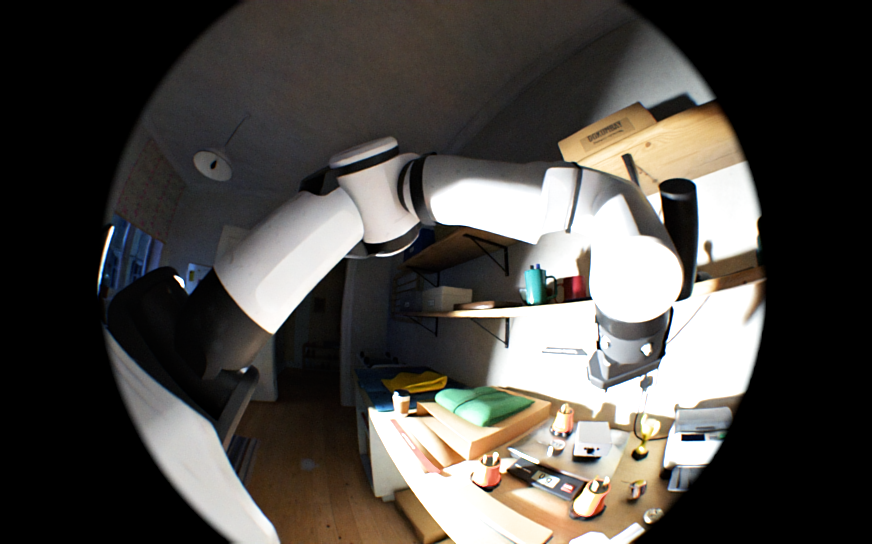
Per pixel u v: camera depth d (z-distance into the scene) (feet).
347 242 0.634
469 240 3.027
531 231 0.451
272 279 0.421
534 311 1.541
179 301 0.245
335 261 0.631
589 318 1.812
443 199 0.550
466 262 4.166
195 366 0.218
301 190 0.555
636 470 0.413
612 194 0.348
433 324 5.023
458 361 3.886
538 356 2.342
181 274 4.018
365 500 2.194
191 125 1.761
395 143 0.579
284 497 1.466
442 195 0.544
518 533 0.353
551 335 2.238
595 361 0.632
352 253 0.710
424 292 3.710
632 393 1.098
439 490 0.864
